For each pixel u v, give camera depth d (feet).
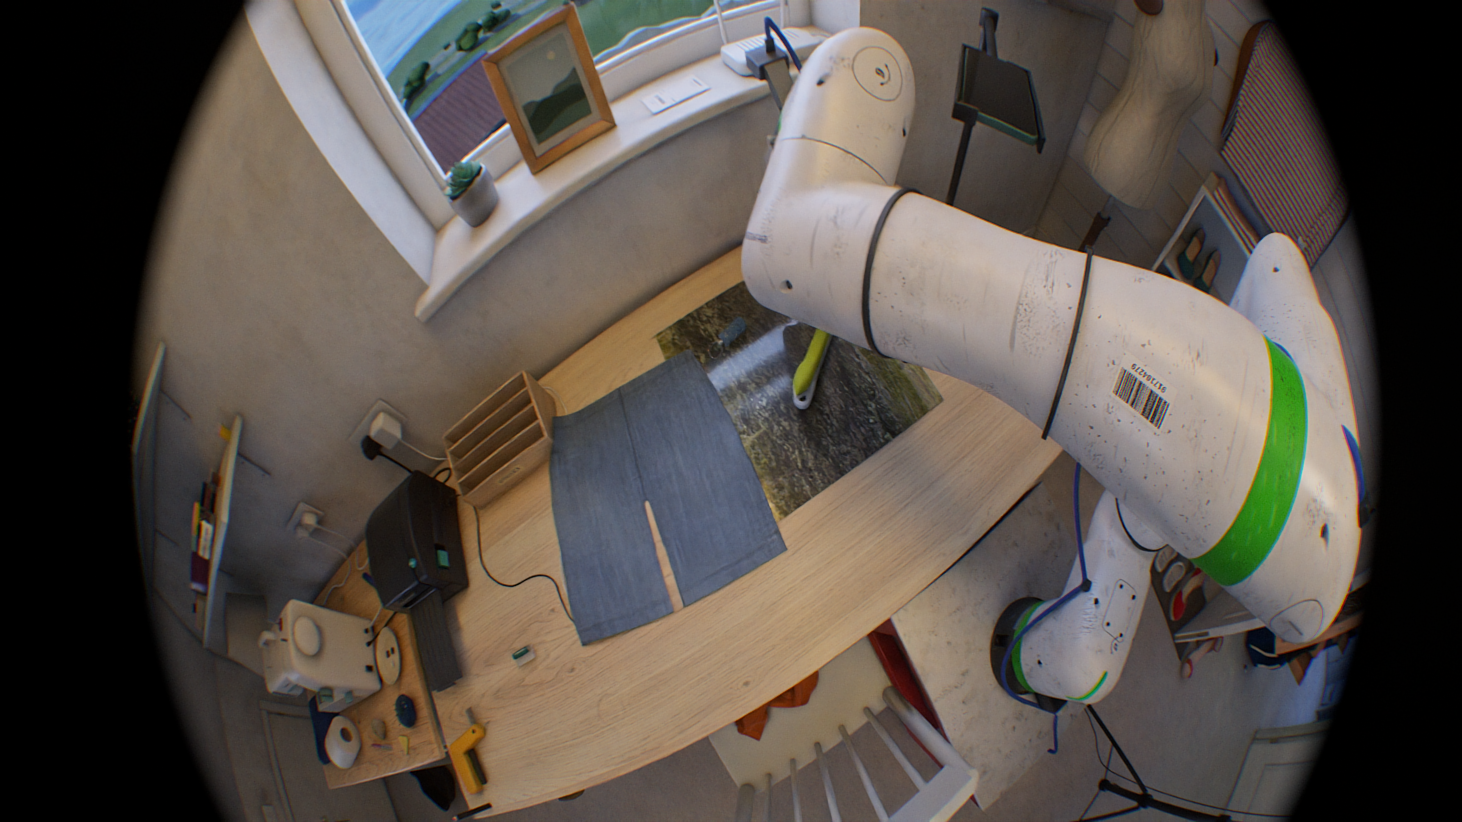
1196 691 2.440
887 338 0.764
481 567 2.097
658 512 2.074
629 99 1.883
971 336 0.618
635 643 1.860
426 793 3.229
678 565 1.966
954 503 1.893
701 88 1.777
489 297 1.897
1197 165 1.825
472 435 2.087
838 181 0.794
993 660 1.751
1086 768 2.731
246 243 0.508
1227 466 0.256
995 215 4.241
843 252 0.740
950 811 1.043
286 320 0.948
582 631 1.875
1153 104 1.393
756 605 1.864
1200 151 1.678
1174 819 1.694
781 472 2.069
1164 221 2.748
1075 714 1.539
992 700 1.704
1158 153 1.673
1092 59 2.408
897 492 1.958
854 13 1.672
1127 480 0.438
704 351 2.383
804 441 2.110
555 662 1.857
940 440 2.016
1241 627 1.591
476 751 1.675
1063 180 4.158
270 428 1.111
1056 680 1.189
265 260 0.670
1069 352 0.469
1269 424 0.187
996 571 1.949
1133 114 1.641
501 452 2.102
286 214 0.674
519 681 1.830
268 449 1.148
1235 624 1.716
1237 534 0.244
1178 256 2.353
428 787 3.364
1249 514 0.221
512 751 1.678
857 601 1.806
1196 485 0.310
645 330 2.511
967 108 0.746
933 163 2.991
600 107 1.646
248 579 1.253
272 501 1.320
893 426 2.073
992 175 3.528
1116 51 2.092
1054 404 0.518
